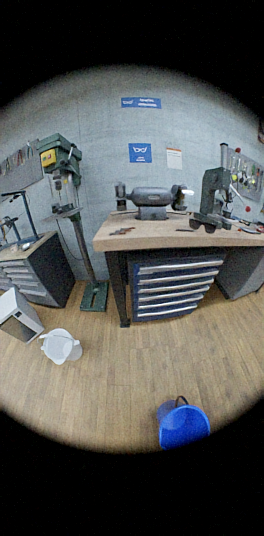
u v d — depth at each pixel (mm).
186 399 299
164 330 836
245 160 469
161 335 799
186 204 905
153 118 432
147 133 530
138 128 503
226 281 965
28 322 657
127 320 890
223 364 415
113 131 522
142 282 520
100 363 615
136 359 641
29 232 1038
